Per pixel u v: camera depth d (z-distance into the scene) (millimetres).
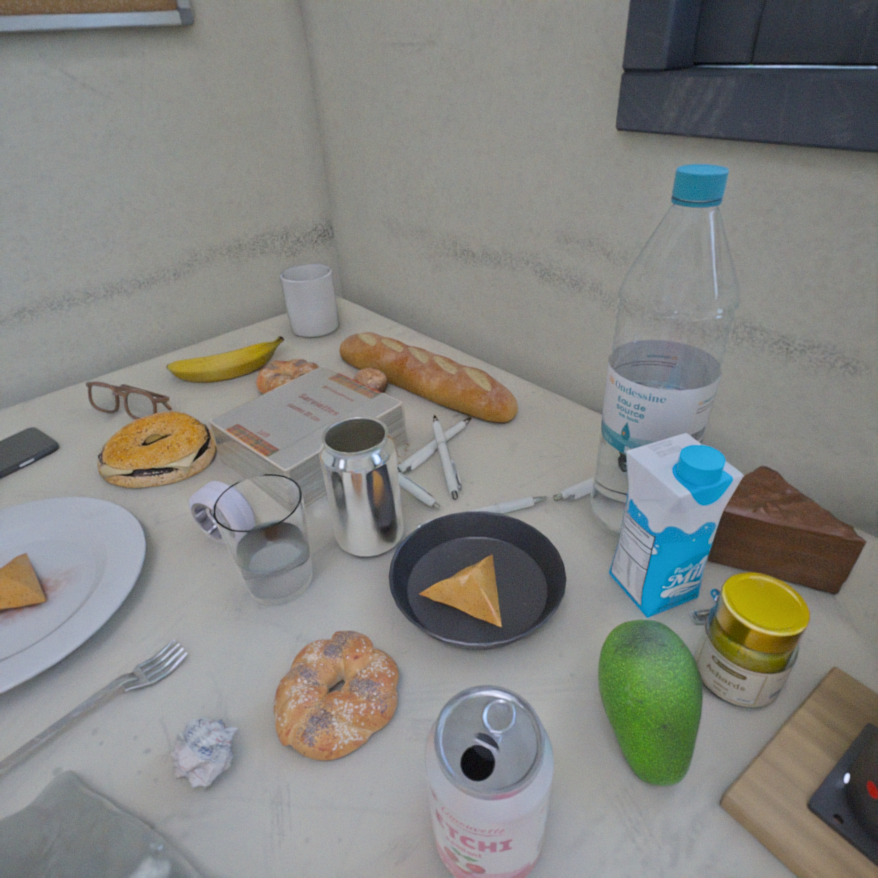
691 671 367
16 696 452
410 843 358
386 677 423
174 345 969
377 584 526
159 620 505
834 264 506
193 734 383
